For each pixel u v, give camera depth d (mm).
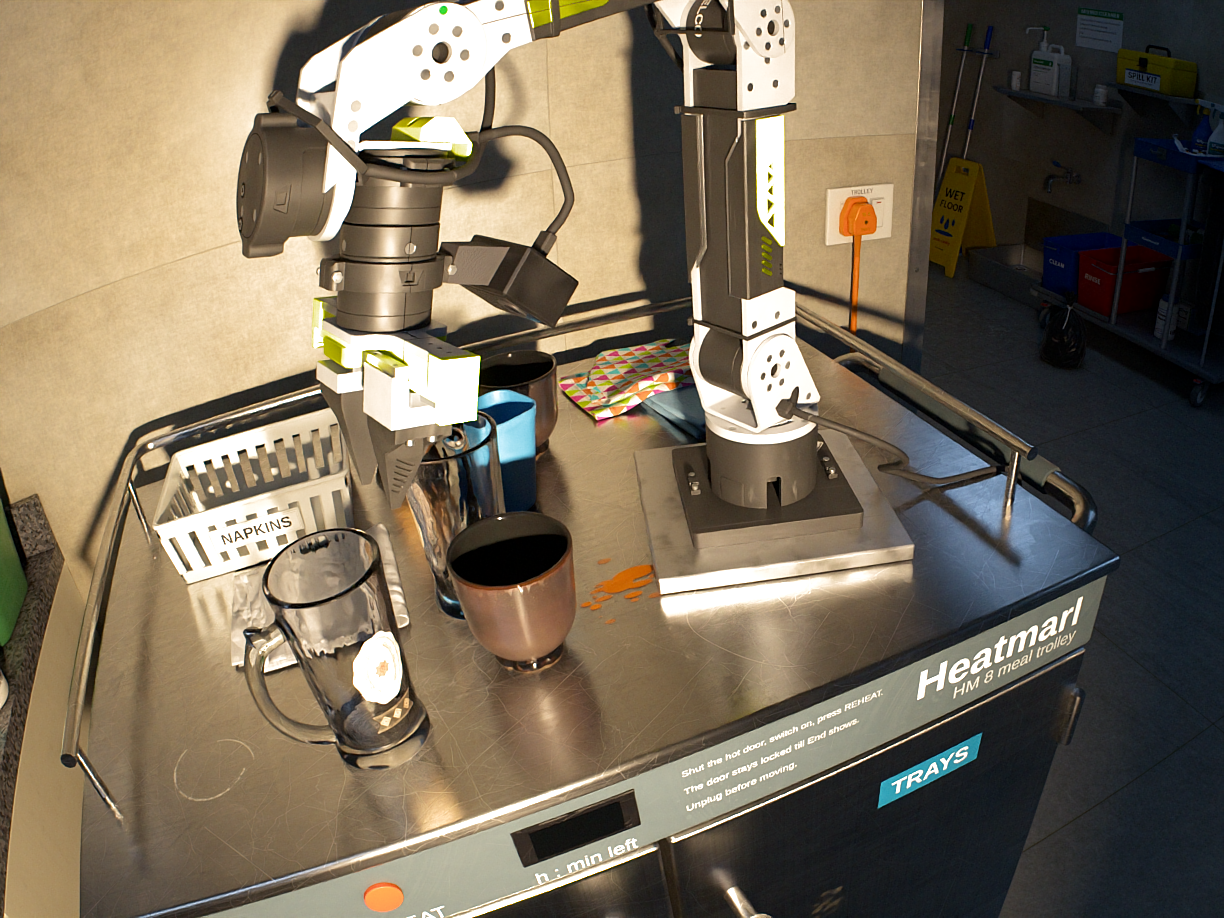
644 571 706
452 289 1008
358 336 402
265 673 576
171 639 595
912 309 1417
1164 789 1699
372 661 473
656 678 604
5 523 680
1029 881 1522
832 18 1083
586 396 964
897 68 1176
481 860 516
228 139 753
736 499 732
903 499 806
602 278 1114
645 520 754
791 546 713
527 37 401
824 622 660
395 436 410
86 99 616
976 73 4437
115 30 597
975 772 798
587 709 575
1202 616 2184
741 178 573
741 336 644
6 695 580
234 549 667
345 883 462
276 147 326
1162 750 1793
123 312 765
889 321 1407
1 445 717
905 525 771
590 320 1013
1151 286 3668
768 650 632
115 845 416
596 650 625
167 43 648
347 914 475
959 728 739
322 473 812
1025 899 1488
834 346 1374
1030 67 4087
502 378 861
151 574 666
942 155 4916
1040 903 1478
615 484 817
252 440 758
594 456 860
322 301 471
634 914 631
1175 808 1654
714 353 673
